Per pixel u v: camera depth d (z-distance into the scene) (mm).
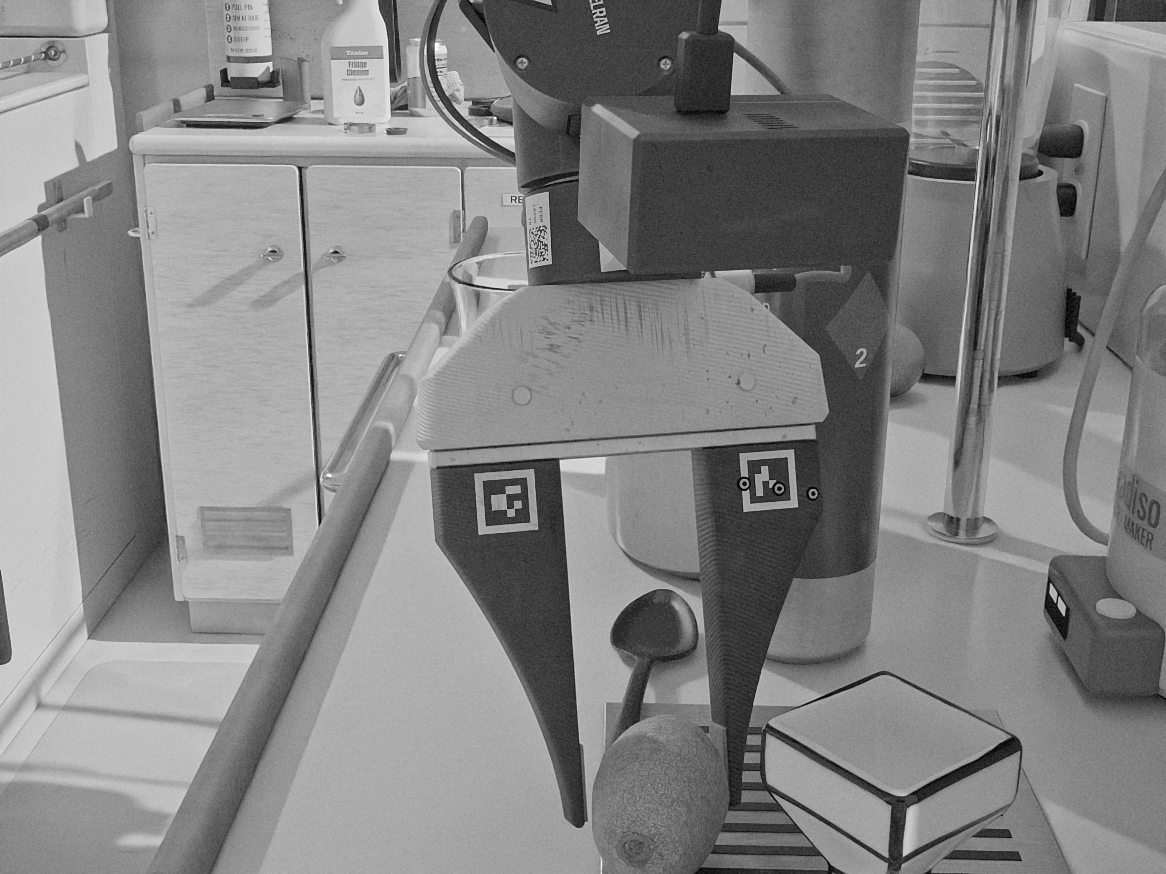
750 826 474
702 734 445
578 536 699
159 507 2916
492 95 2643
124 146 2677
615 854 428
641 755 429
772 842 466
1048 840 468
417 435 448
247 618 2539
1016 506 738
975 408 678
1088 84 1052
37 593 2306
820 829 387
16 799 2072
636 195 324
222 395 2344
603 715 544
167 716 2289
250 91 2653
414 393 879
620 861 428
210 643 2521
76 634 2477
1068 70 1099
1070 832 476
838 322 528
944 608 629
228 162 2236
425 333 967
